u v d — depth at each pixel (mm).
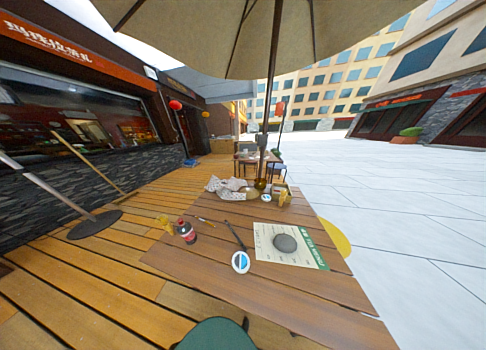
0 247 837
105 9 545
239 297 223
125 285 641
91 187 1288
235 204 505
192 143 3880
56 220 1070
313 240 328
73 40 1098
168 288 620
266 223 395
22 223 911
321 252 296
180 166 2782
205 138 4109
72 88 2564
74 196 1169
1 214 832
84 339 475
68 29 1065
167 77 2164
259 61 980
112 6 541
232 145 3921
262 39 809
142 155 1847
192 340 285
